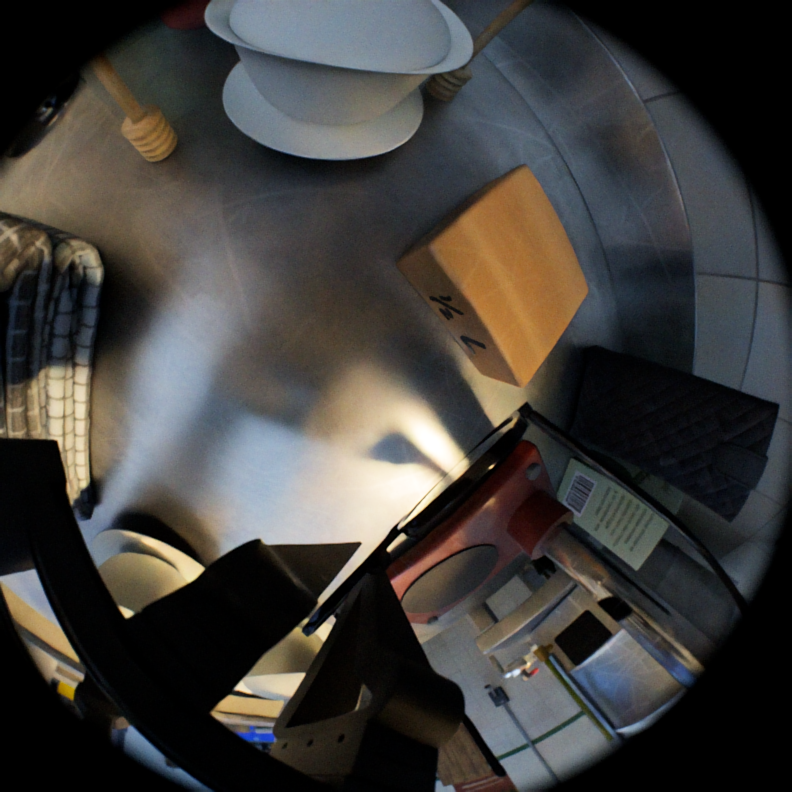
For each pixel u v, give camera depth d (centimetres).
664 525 10.7
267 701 53.2
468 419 15.7
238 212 8.8
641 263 12.9
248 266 9.8
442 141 9.9
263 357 11.2
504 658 112.0
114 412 9.4
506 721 67.2
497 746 51.5
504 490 16.6
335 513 14.9
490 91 9.0
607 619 17.0
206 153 7.3
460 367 14.4
